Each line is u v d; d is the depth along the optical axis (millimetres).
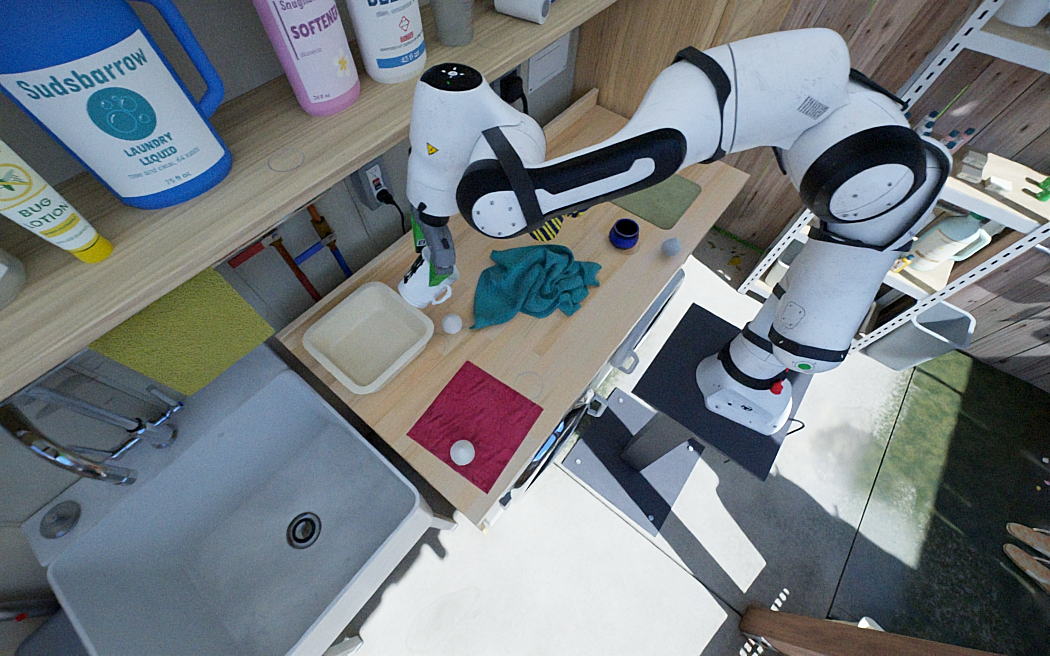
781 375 853
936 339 1710
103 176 481
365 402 866
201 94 628
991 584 1471
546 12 784
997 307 1755
